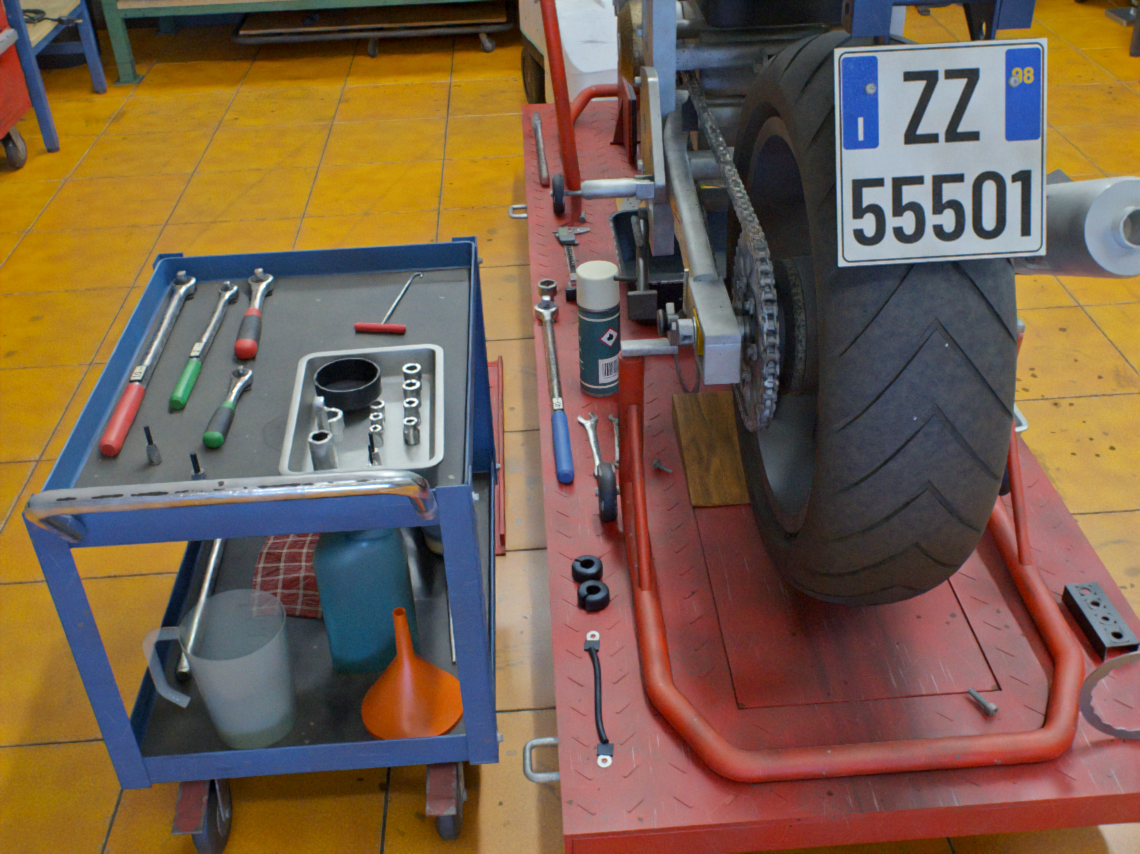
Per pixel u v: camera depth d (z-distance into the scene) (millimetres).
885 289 1061
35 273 2788
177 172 3278
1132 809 1258
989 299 1068
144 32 4426
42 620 1808
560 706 1365
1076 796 1242
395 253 1605
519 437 2172
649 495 1686
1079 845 1428
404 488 1048
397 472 1049
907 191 1019
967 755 1258
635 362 1463
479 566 1211
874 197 1019
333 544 1371
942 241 1027
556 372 1926
